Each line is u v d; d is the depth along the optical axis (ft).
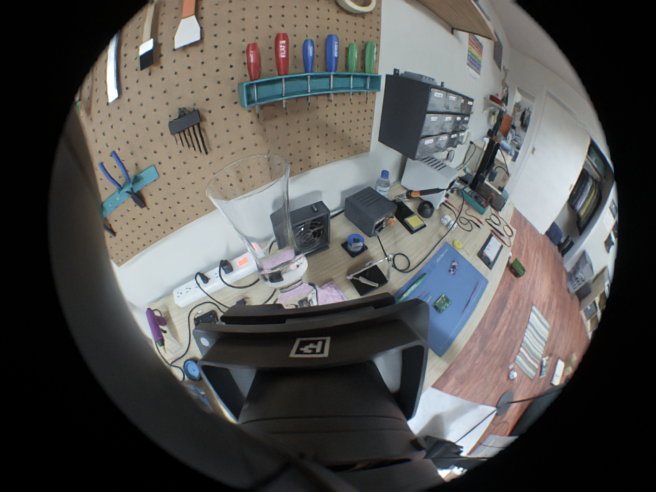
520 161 5.341
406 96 1.391
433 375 0.993
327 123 1.398
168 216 1.007
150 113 0.551
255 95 0.861
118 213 0.662
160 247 1.136
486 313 3.417
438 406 0.909
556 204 3.974
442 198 2.153
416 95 1.303
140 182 0.718
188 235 1.292
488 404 1.505
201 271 1.593
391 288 1.597
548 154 3.675
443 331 1.256
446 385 2.356
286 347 0.183
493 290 1.461
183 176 0.949
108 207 0.565
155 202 0.880
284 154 1.362
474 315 1.313
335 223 2.128
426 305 0.223
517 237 5.187
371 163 2.182
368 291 1.543
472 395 1.929
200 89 0.689
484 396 1.758
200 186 1.078
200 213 1.191
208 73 0.652
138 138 0.574
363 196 2.004
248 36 0.615
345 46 0.973
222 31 0.496
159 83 0.476
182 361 0.930
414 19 0.987
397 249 1.893
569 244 3.535
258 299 1.494
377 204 1.925
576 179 2.398
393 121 1.673
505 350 2.482
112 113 0.320
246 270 1.597
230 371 0.189
